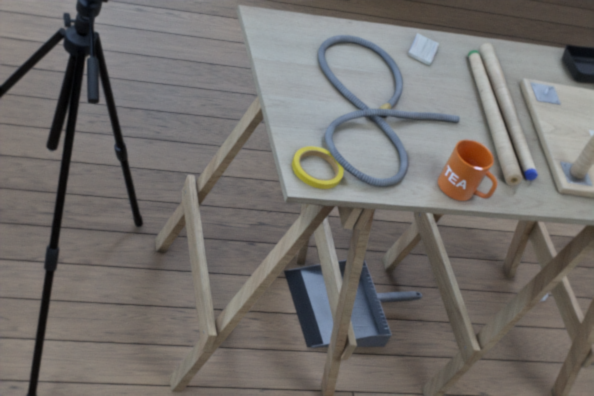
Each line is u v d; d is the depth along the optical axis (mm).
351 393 3085
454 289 3108
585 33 4562
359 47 2789
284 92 2600
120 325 3001
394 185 2512
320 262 3105
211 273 3205
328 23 2813
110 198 3269
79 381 2857
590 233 2780
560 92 2883
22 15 3645
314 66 2691
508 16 4475
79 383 2853
